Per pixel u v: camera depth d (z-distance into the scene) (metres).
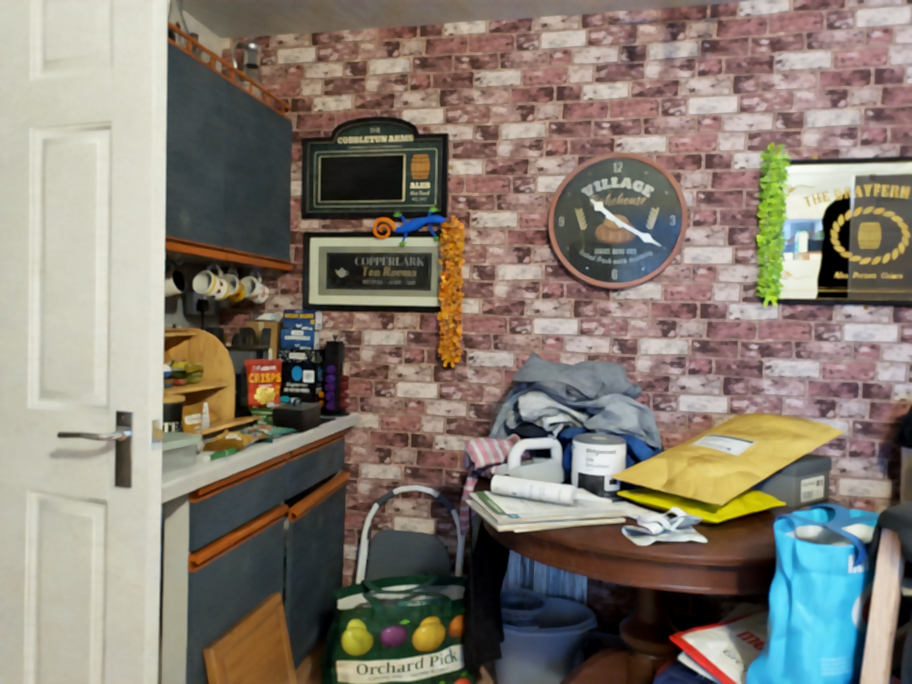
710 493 1.676
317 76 2.748
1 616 1.466
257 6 2.530
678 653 1.969
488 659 2.129
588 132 2.531
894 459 2.338
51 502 1.429
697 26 2.447
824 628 1.251
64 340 1.402
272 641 1.997
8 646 1.460
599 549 1.524
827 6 2.359
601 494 1.899
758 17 2.404
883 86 2.327
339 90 2.730
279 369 2.376
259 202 2.525
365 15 2.581
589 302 2.540
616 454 1.905
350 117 2.722
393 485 2.710
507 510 1.653
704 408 2.462
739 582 1.496
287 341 2.699
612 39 2.508
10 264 1.446
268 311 2.810
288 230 2.761
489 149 2.609
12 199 1.441
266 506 2.049
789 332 2.400
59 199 1.402
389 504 2.715
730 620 1.594
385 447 2.715
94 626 1.390
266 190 2.575
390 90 2.686
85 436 1.306
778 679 1.290
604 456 1.896
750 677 1.337
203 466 1.711
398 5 2.493
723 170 2.436
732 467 1.746
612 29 2.508
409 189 2.662
